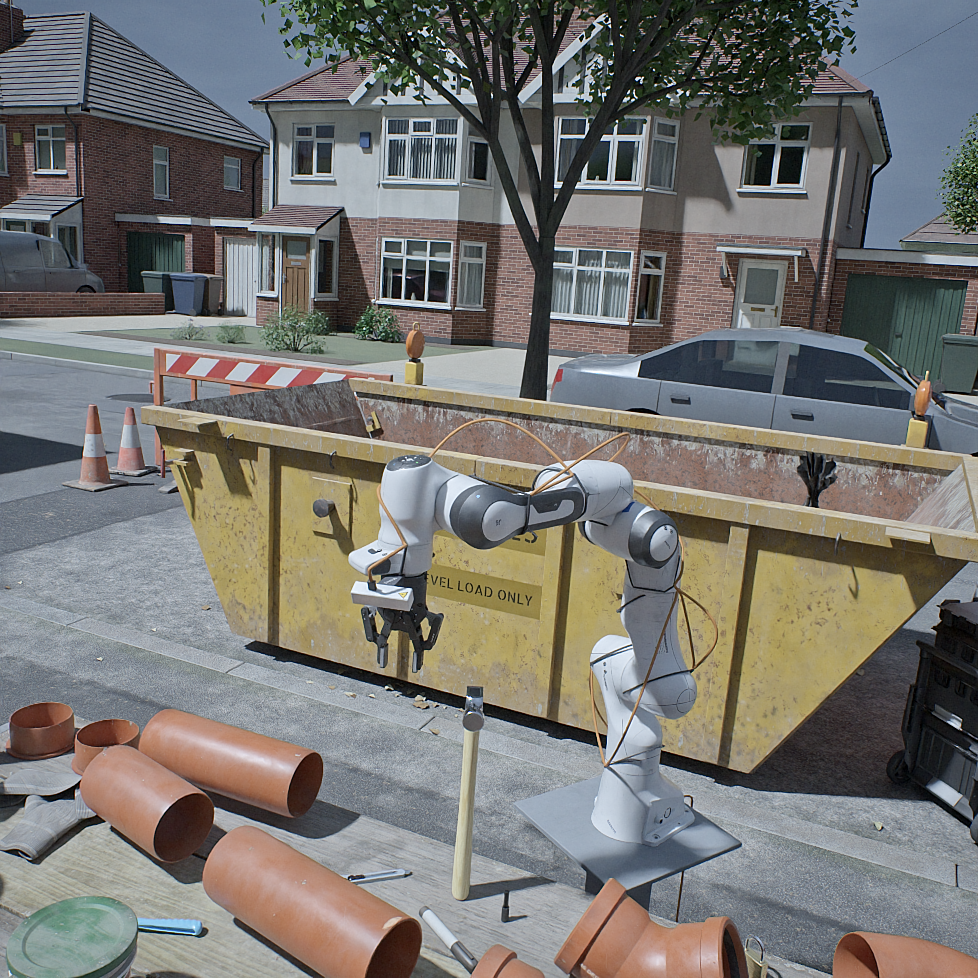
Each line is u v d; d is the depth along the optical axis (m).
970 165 37.098
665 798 1.901
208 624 4.322
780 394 7.512
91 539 5.453
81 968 1.024
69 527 5.655
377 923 1.123
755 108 11.336
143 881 1.367
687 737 3.238
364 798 3.003
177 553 5.306
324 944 1.128
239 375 6.395
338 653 3.819
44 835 1.418
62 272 22.369
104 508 6.114
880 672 4.285
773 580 3.013
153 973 1.193
